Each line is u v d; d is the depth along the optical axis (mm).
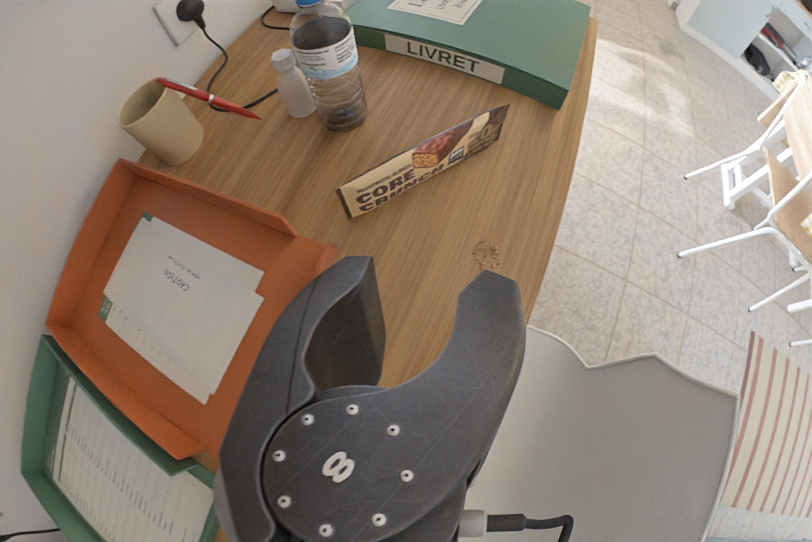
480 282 133
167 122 301
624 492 340
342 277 139
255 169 354
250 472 76
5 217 206
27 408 253
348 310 134
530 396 562
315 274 298
